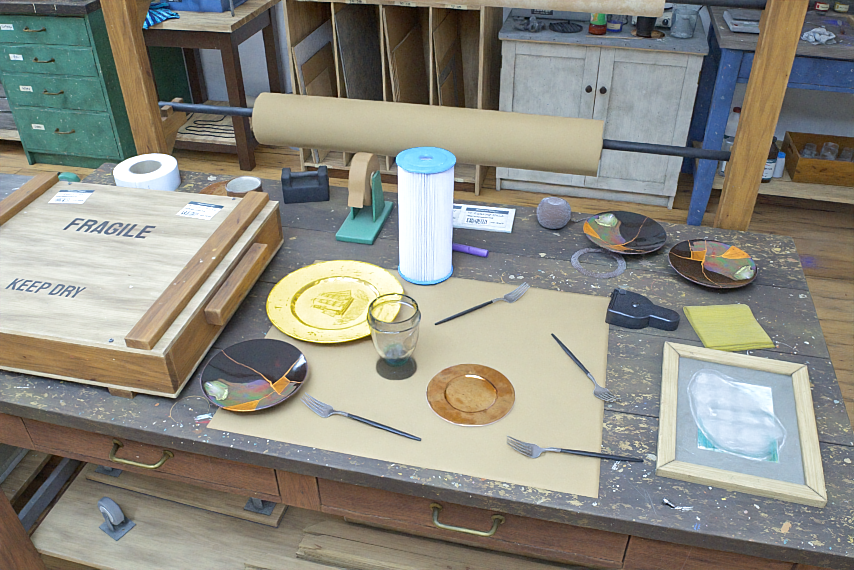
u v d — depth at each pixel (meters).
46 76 3.584
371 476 1.086
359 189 1.573
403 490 1.088
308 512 1.816
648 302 1.377
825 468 1.079
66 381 1.248
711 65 3.441
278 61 3.984
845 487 1.049
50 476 2.006
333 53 3.839
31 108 3.721
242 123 3.686
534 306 1.415
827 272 3.047
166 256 1.352
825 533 0.985
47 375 1.225
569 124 1.755
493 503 1.057
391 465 1.096
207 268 1.287
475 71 3.830
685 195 3.601
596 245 1.594
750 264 1.483
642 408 1.189
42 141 3.828
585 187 3.555
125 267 1.323
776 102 1.482
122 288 1.269
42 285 1.278
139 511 1.816
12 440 1.344
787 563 1.044
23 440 1.335
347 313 1.389
